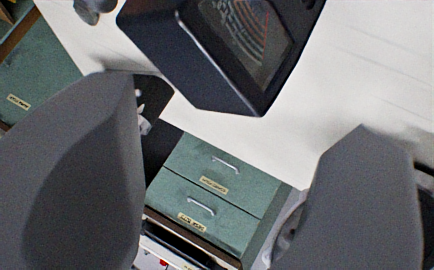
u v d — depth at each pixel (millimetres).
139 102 429
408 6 205
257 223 1609
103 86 124
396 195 99
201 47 176
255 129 436
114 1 343
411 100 266
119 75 130
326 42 262
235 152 533
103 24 414
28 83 1935
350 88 289
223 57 184
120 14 199
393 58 242
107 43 450
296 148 422
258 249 2089
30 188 88
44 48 2004
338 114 326
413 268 82
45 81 1931
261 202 1638
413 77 247
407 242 87
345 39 250
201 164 1718
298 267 79
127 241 149
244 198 1650
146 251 1842
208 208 1605
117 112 115
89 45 484
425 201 286
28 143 99
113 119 113
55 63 1966
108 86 124
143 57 431
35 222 86
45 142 99
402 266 82
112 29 413
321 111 335
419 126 284
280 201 1999
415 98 262
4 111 1888
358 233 87
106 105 115
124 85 125
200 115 487
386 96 276
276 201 1819
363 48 249
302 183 500
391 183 102
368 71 264
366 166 106
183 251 1792
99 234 127
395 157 111
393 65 247
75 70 1942
